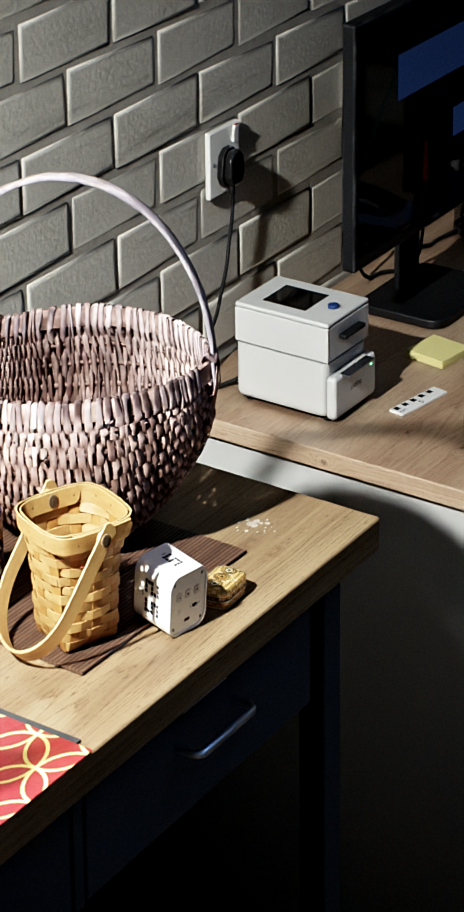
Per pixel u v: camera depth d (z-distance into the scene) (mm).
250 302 3773
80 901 2670
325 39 4105
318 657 3055
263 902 3962
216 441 3785
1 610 2764
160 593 2759
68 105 3527
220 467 3793
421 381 3872
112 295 3694
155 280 3781
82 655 2733
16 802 2472
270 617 2840
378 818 3782
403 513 3614
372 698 3732
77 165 3563
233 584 2836
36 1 3427
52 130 3502
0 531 2800
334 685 3082
